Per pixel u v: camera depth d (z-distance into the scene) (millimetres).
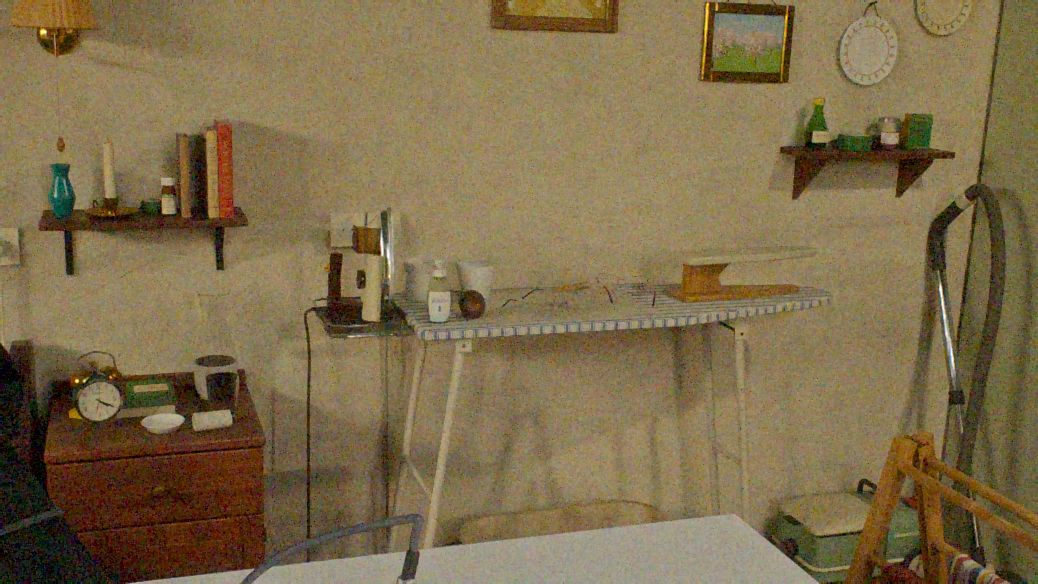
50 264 2609
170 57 2589
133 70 2570
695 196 3100
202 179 2674
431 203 2866
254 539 2496
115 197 2511
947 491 1551
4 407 636
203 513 2445
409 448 2855
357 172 2787
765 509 3419
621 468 3224
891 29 3154
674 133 3036
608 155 2990
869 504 3306
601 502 3126
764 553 1396
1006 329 3292
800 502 3306
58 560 598
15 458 625
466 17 2785
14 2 2349
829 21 3107
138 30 2554
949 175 3352
